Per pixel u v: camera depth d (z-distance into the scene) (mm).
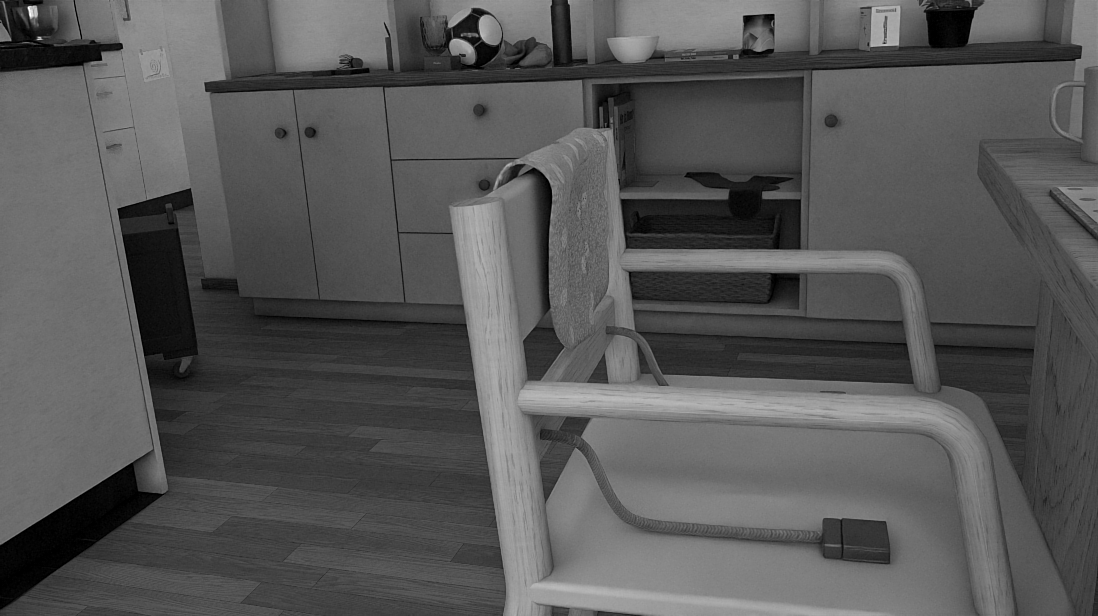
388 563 1719
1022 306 2487
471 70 2760
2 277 1627
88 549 1826
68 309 1765
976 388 2333
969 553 546
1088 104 861
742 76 2550
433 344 2884
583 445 655
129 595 1666
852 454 759
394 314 3124
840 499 692
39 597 1676
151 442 1988
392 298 3041
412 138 2863
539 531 609
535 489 603
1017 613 552
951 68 2378
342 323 3142
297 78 2917
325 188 3000
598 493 721
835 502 688
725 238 2722
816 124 2510
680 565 621
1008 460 736
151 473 2020
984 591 545
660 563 625
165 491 2034
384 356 2804
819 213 2573
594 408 574
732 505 692
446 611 1569
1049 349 988
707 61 2544
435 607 1581
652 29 2915
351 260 3046
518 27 3037
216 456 2199
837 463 746
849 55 2437
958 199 2459
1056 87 871
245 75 3169
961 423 524
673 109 2956
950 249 2500
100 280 1837
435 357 2770
